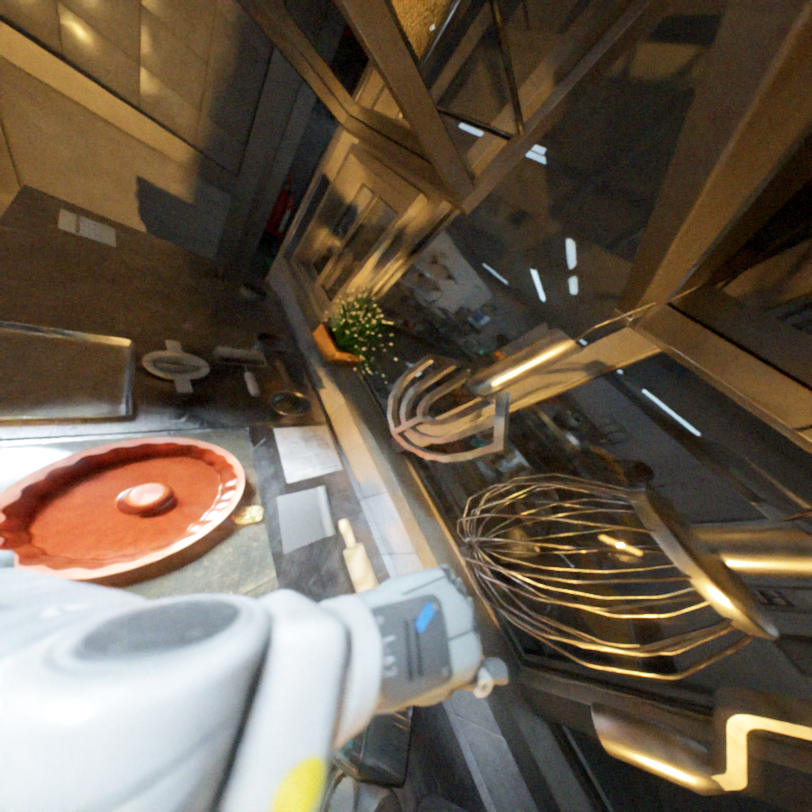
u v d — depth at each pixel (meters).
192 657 0.052
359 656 0.080
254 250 1.755
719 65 0.083
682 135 0.106
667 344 0.268
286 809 0.053
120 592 0.090
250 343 0.793
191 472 0.443
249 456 0.543
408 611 0.105
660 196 0.136
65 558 0.297
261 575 0.420
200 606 0.072
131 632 0.057
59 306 0.502
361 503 0.681
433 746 0.416
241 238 1.653
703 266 0.252
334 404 0.787
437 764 0.405
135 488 0.349
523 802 0.387
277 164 1.361
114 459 0.380
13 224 0.555
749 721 0.196
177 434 0.481
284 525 0.496
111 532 0.338
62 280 0.541
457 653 0.102
